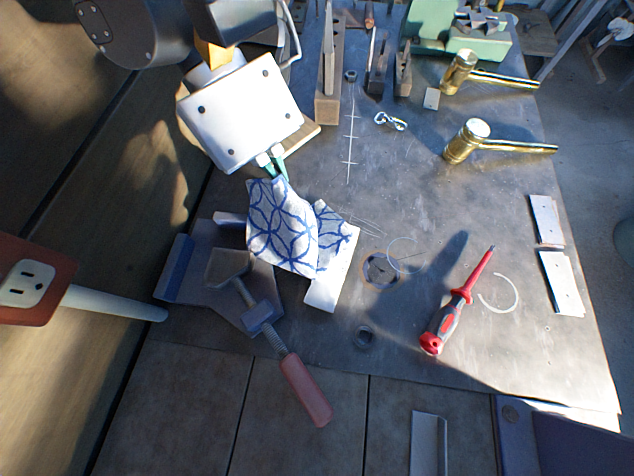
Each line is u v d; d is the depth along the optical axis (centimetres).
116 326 32.8
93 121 26.5
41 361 24.6
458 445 33.0
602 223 146.2
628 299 128.7
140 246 35.0
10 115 20.0
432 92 59.6
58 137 23.5
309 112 56.8
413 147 52.9
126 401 34.6
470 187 49.0
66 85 23.6
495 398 34.6
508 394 35.1
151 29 17.6
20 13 19.8
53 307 20.9
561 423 29.3
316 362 36.4
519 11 195.3
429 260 42.9
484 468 32.0
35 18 20.7
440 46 63.8
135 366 36.3
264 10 15.7
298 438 33.1
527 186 49.2
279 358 36.6
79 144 25.4
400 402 34.8
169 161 38.4
